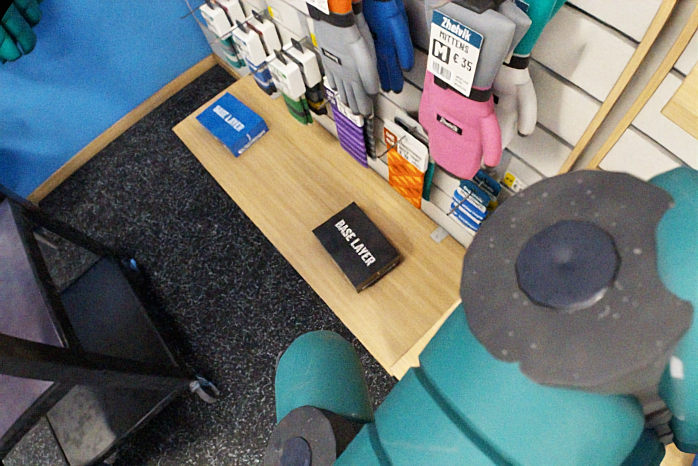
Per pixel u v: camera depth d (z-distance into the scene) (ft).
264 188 4.265
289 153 4.429
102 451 3.556
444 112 1.601
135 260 5.182
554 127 1.818
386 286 3.663
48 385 2.350
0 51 2.919
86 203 5.702
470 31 1.165
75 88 5.169
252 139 4.486
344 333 4.493
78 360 2.411
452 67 1.344
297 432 0.338
